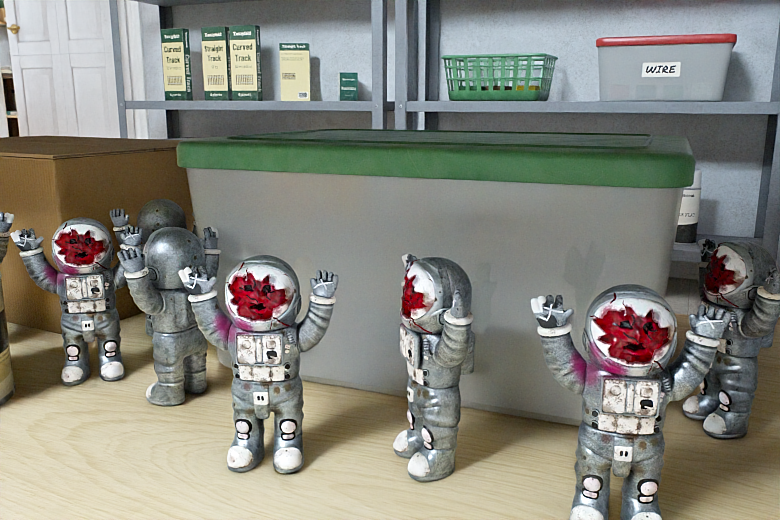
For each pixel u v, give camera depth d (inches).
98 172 28.18
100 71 163.78
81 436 19.61
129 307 30.34
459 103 77.94
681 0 77.21
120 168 29.13
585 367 14.84
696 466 18.08
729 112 67.35
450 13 87.83
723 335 19.14
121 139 37.24
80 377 23.15
